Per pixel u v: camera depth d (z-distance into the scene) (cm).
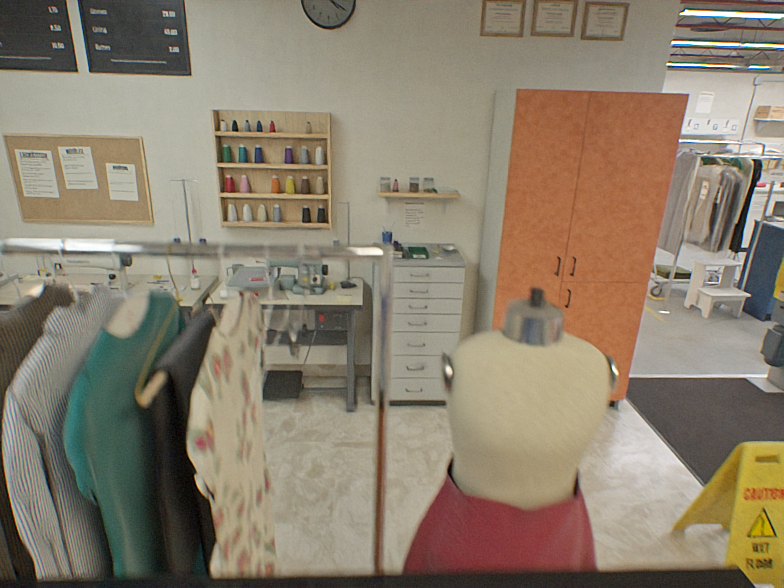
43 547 82.4
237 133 301.9
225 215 326.7
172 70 297.4
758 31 873.4
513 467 100.3
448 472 119.5
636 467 285.1
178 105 304.7
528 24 297.7
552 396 96.4
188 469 104.5
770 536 208.9
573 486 119.6
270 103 306.5
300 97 306.1
